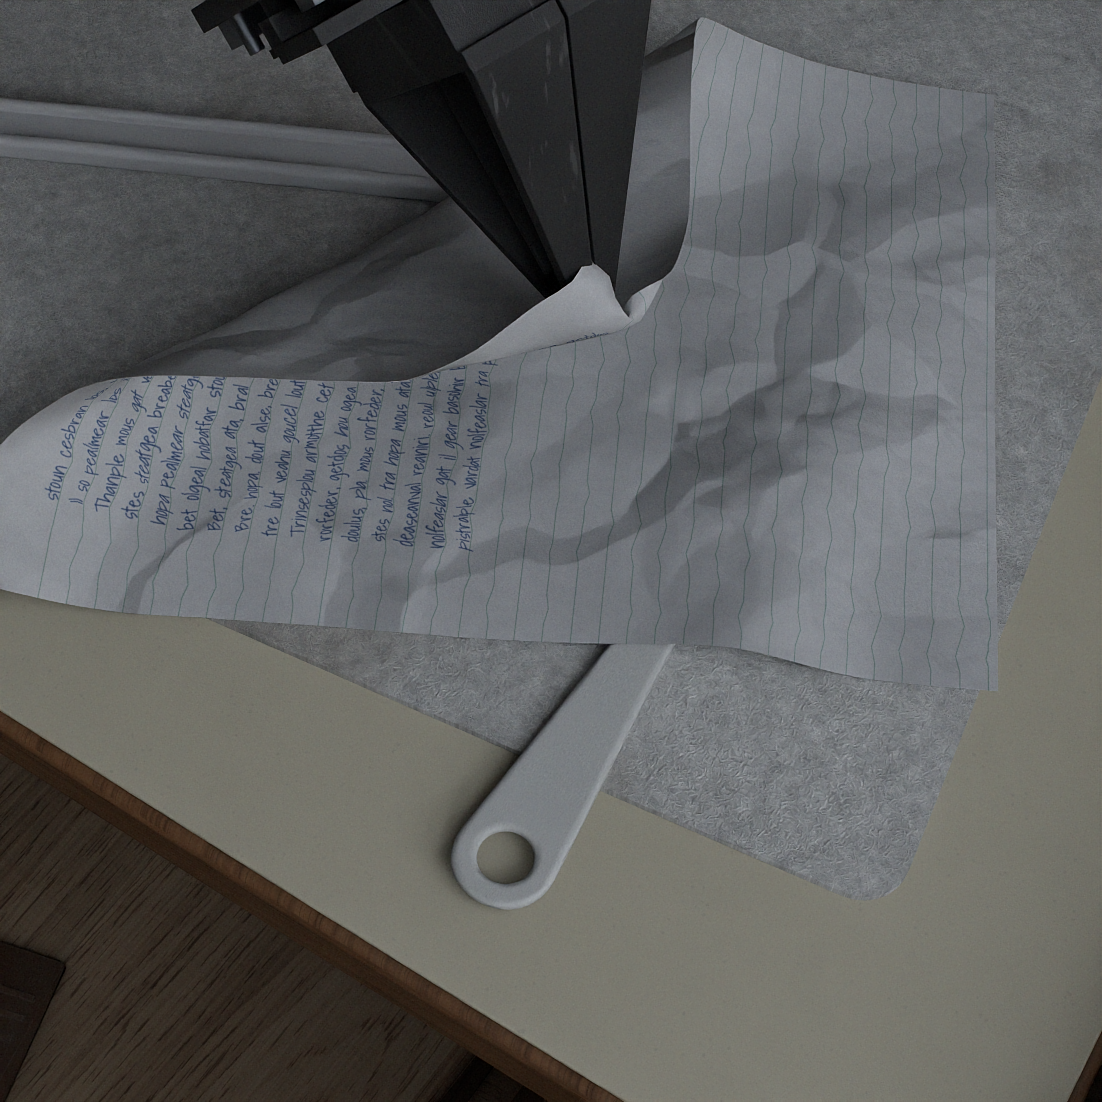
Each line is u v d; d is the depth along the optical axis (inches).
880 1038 17.87
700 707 19.50
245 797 18.95
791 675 19.71
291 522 20.45
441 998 18.04
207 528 20.35
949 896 18.62
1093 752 19.47
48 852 30.67
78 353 21.57
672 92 21.27
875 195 22.95
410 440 21.03
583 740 19.07
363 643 19.76
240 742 19.25
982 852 18.87
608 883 18.59
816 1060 17.75
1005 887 18.68
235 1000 29.51
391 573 20.16
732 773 19.13
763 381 21.29
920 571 20.34
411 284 20.42
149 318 21.85
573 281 18.26
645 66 21.87
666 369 21.54
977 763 19.37
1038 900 18.62
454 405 21.29
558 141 17.03
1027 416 21.49
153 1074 28.87
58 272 22.16
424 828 18.83
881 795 19.05
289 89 23.75
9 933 29.95
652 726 19.37
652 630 19.59
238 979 29.68
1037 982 18.19
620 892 18.55
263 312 20.24
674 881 18.62
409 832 18.81
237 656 19.76
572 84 16.75
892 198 22.95
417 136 18.23
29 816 30.98
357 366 18.86
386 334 19.61
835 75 23.86
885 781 19.13
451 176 18.43
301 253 22.40
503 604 19.96
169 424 20.61
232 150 22.92
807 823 18.87
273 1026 29.32
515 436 21.09
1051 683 19.86
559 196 17.51
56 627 19.87
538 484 20.77
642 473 20.74
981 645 19.88
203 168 22.75
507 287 20.19
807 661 19.58
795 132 23.48
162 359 19.34
